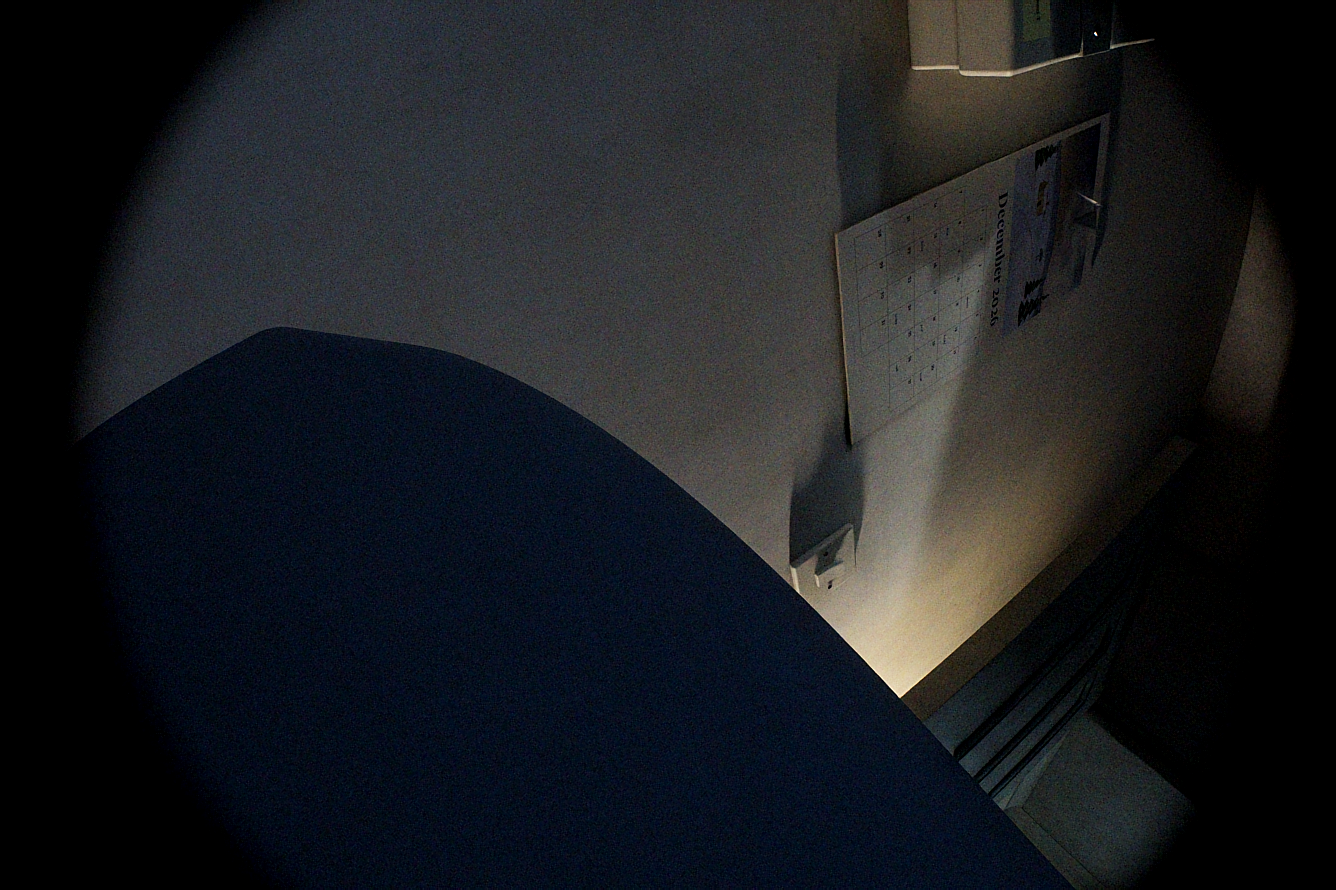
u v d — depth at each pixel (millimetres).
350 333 280
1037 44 317
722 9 299
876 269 448
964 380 605
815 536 590
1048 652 831
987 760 939
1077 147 522
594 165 306
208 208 222
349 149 243
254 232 237
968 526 787
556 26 263
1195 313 964
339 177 246
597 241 327
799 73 342
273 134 223
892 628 810
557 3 257
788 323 434
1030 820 3111
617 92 293
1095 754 2303
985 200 481
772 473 506
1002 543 895
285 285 254
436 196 272
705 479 465
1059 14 315
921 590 802
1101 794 2380
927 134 419
